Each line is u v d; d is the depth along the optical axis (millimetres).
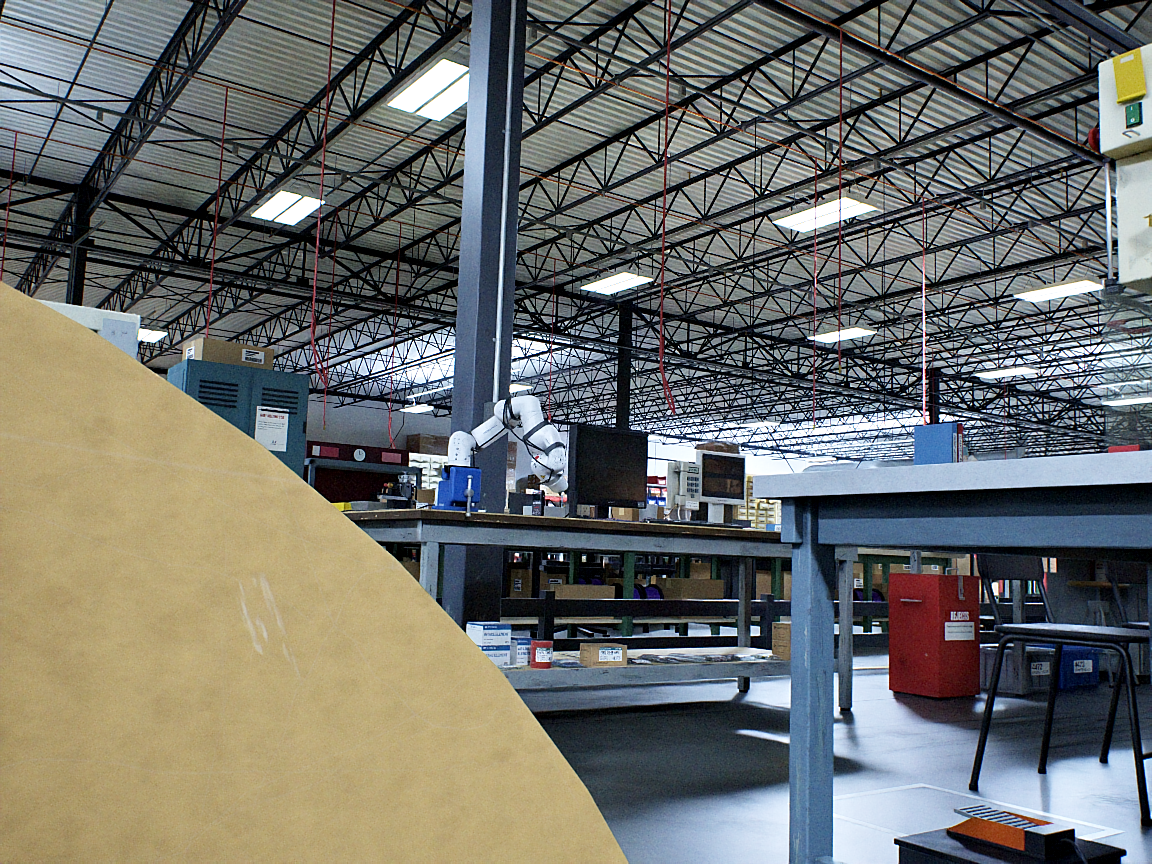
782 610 6093
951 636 5020
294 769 182
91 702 164
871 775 3071
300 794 182
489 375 4644
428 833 196
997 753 3527
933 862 1832
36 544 161
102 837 163
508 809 206
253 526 181
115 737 165
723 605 5825
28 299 163
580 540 3688
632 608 5450
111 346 170
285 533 184
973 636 5122
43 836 159
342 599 189
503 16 4839
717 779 2934
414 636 197
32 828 158
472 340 4637
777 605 6072
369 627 192
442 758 198
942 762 3323
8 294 162
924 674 5010
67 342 166
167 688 171
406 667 196
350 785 187
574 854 214
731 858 2151
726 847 2233
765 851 2213
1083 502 1257
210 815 173
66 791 161
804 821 1547
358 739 189
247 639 179
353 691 189
